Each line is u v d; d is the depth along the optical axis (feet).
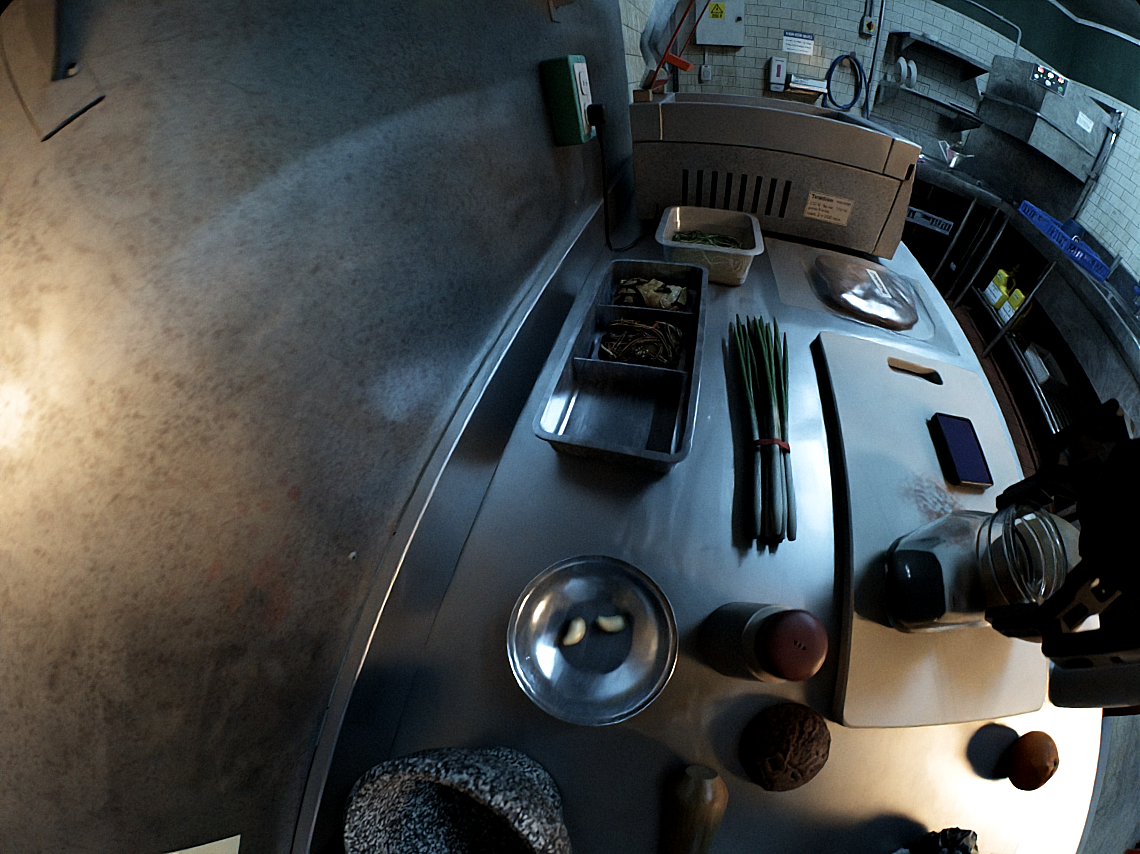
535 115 0.861
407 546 0.741
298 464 0.488
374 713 0.642
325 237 0.425
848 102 3.691
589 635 0.802
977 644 0.488
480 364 0.997
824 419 0.992
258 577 0.420
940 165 3.352
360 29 0.259
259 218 0.306
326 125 0.327
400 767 0.418
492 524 1.015
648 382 1.133
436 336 0.780
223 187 0.235
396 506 0.759
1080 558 0.258
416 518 0.771
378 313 0.592
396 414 0.710
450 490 0.879
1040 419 3.028
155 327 0.220
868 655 0.592
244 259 0.310
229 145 0.211
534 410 1.211
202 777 0.234
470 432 0.923
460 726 0.725
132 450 0.217
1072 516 2.100
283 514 0.467
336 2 0.187
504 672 0.790
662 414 1.099
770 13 2.736
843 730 0.548
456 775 0.410
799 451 0.955
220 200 0.240
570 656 0.782
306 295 0.431
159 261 0.197
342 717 0.543
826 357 1.061
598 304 1.281
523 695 0.753
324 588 0.565
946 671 0.493
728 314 1.314
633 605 0.808
